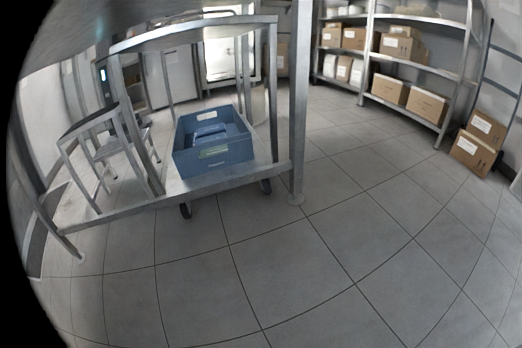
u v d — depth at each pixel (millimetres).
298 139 553
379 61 1858
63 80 543
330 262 524
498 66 731
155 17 521
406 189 805
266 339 320
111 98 843
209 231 581
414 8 878
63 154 260
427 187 818
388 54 1318
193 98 1771
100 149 574
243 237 580
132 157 504
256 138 843
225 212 659
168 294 363
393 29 1188
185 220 602
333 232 618
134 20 414
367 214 685
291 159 608
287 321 369
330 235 608
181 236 543
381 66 1862
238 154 659
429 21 813
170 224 574
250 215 659
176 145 606
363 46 1484
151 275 393
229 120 951
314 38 2385
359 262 522
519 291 242
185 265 459
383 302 406
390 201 742
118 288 299
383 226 637
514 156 810
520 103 654
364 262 521
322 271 499
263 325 353
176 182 573
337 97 1955
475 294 343
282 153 1001
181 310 335
